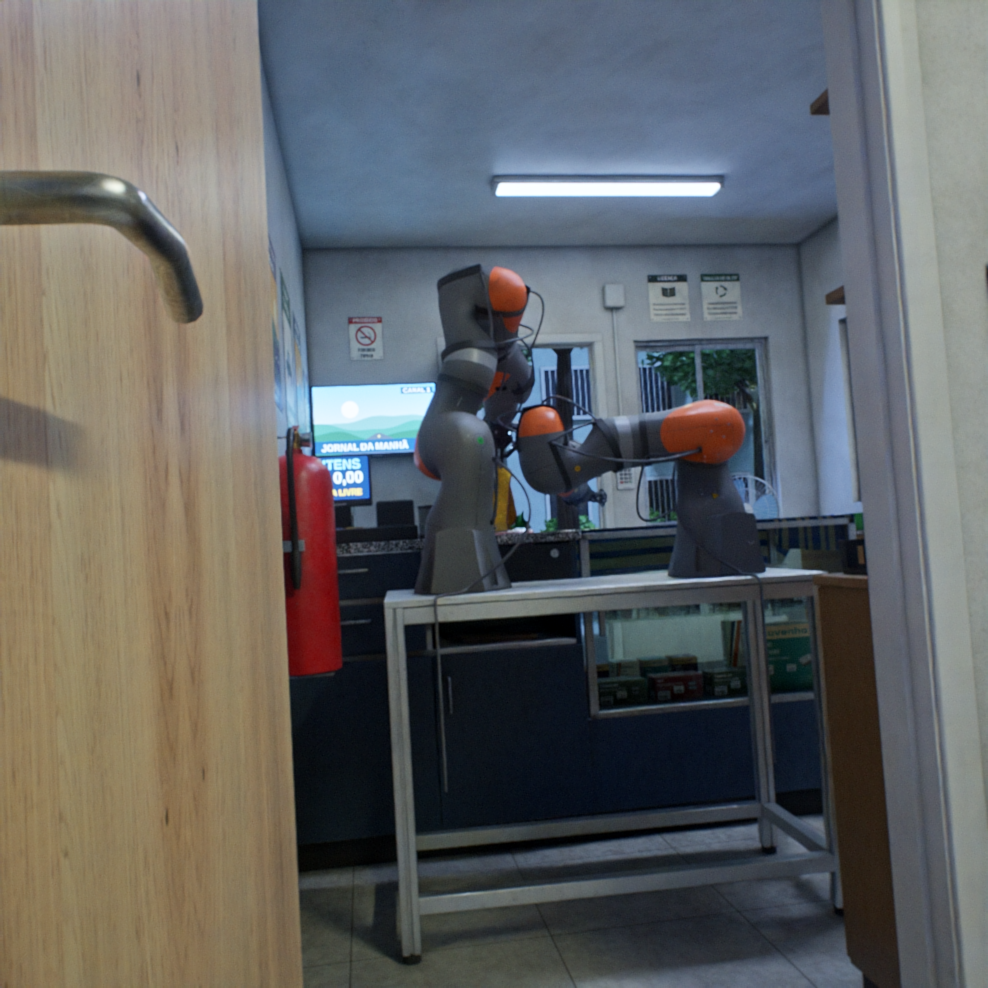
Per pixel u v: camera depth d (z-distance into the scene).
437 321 5.368
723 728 2.679
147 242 0.309
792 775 2.702
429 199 4.639
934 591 1.223
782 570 2.246
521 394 2.595
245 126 0.979
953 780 1.210
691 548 2.206
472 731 2.552
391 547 2.546
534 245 5.469
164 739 0.517
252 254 0.980
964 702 1.216
